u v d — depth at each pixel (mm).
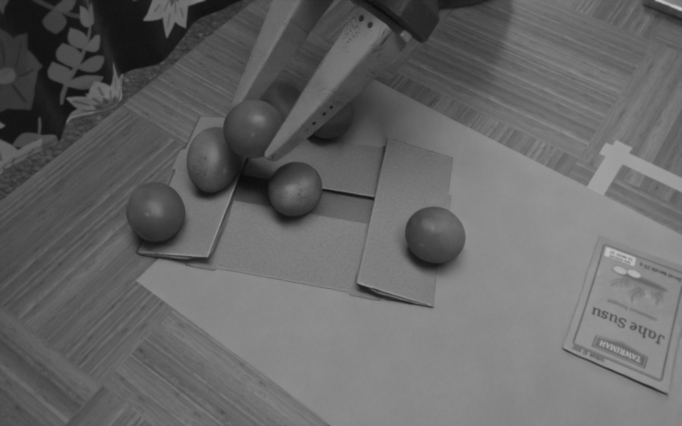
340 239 507
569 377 450
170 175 549
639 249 513
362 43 417
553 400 441
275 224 513
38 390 439
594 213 533
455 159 564
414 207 522
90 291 484
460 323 473
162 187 486
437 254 467
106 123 582
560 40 659
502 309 480
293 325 469
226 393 440
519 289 490
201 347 459
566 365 456
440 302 482
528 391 444
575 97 612
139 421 428
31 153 557
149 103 597
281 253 501
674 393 445
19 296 480
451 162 558
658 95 615
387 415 433
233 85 613
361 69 425
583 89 618
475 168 559
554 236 519
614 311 473
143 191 479
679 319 472
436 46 651
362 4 439
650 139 582
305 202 491
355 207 531
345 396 439
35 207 527
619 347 458
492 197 541
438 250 465
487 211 532
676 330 467
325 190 541
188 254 489
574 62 640
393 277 482
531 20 676
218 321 470
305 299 482
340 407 435
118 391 440
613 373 453
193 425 427
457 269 499
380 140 576
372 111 596
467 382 447
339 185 536
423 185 537
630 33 667
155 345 459
